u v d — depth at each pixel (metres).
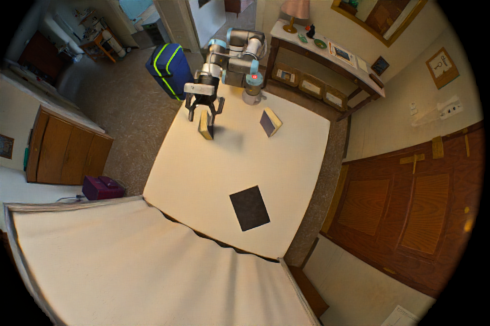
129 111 1.689
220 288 0.362
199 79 0.430
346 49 0.846
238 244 0.726
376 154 0.911
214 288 0.359
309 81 1.455
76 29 1.094
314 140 0.823
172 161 0.825
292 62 1.402
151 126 1.627
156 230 0.576
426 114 0.332
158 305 0.191
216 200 0.778
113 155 1.578
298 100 1.632
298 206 0.755
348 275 0.604
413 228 0.297
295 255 1.297
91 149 1.219
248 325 0.205
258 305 0.302
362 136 1.193
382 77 0.833
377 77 0.793
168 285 0.289
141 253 0.355
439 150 0.225
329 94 1.418
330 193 1.415
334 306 0.479
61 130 0.721
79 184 1.088
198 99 0.459
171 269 0.375
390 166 0.702
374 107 1.044
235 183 0.793
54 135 0.639
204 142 0.840
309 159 0.803
